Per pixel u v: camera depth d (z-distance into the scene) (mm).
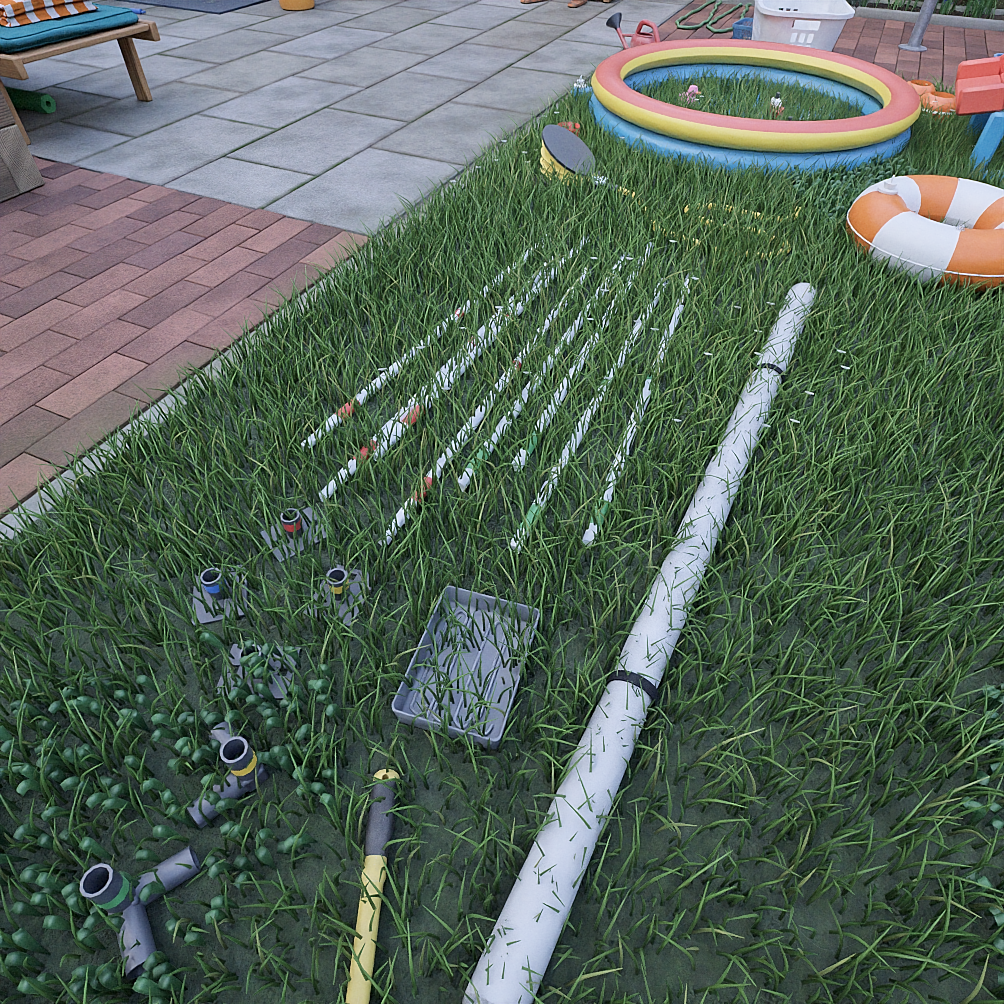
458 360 1386
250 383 1358
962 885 736
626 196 1889
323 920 683
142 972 688
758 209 1982
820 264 1662
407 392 1301
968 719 899
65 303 1612
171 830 754
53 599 1015
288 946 689
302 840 747
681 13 3974
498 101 2749
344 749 842
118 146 2339
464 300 1575
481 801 791
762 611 1016
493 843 754
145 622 989
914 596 975
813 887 757
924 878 765
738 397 1297
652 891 752
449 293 1664
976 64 2293
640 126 2269
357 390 1385
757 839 791
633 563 1077
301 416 1227
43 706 896
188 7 3859
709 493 1105
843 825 800
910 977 681
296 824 796
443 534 1085
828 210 1976
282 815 743
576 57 3243
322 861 769
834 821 806
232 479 1082
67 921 699
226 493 1175
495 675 928
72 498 1162
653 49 2727
